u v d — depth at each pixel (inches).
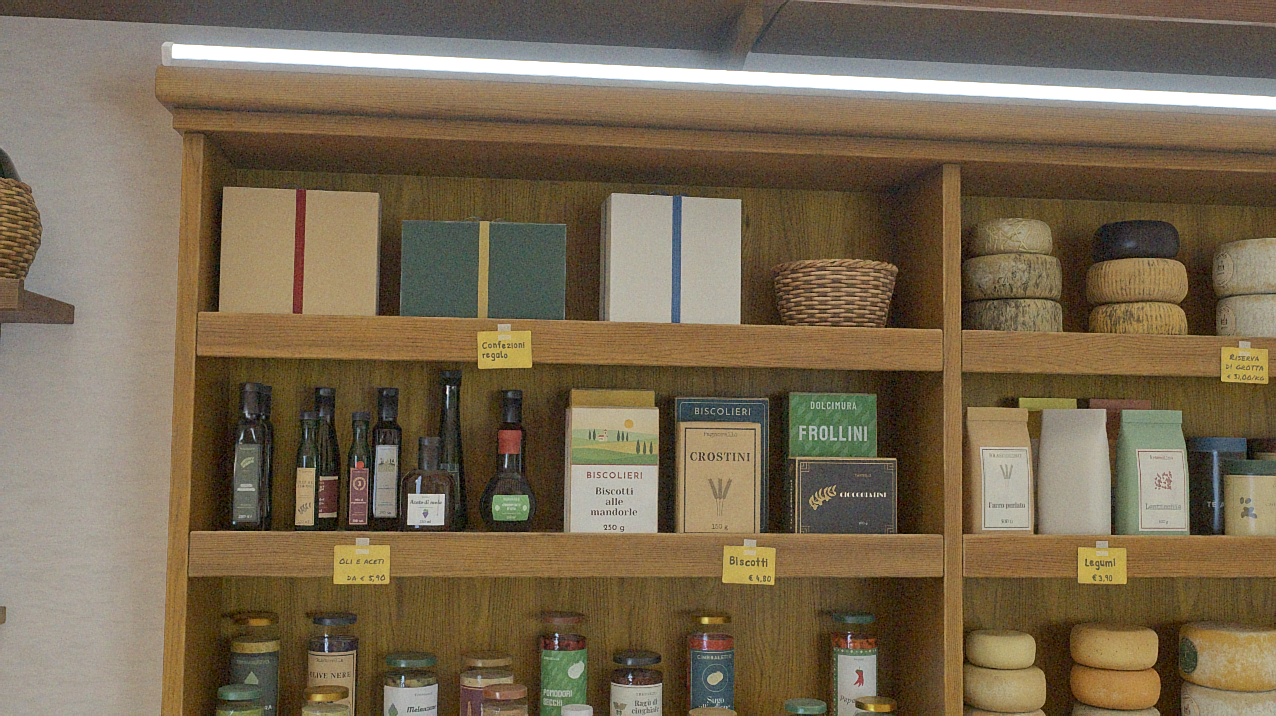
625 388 79.71
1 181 70.41
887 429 81.54
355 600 76.90
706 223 74.60
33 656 74.96
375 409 77.80
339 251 71.92
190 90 66.62
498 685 71.39
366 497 70.78
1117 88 85.49
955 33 78.05
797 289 74.73
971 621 81.35
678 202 74.33
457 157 73.71
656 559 69.85
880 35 78.62
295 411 77.22
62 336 76.36
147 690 75.59
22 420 75.77
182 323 67.69
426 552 68.41
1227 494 77.18
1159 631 82.80
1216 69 84.80
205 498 70.88
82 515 75.81
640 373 79.89
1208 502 80.51
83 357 76.42
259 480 69.85
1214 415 84.25
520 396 76.41
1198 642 77.20
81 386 76.29
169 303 77.22
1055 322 76.15
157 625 75.90
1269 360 74.92
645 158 73.32
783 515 79.07
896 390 80.75
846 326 74.03
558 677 74.50
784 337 71.54
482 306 72.17
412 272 72.07
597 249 80.09
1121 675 75.66
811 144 71.66
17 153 76.75
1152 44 79.68
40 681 74.91
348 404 77.62
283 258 71.42
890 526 74.10
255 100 67.09
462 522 75.05
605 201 75.59
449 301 72.10
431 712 73.94
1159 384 83.94
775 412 80.74
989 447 74.33
